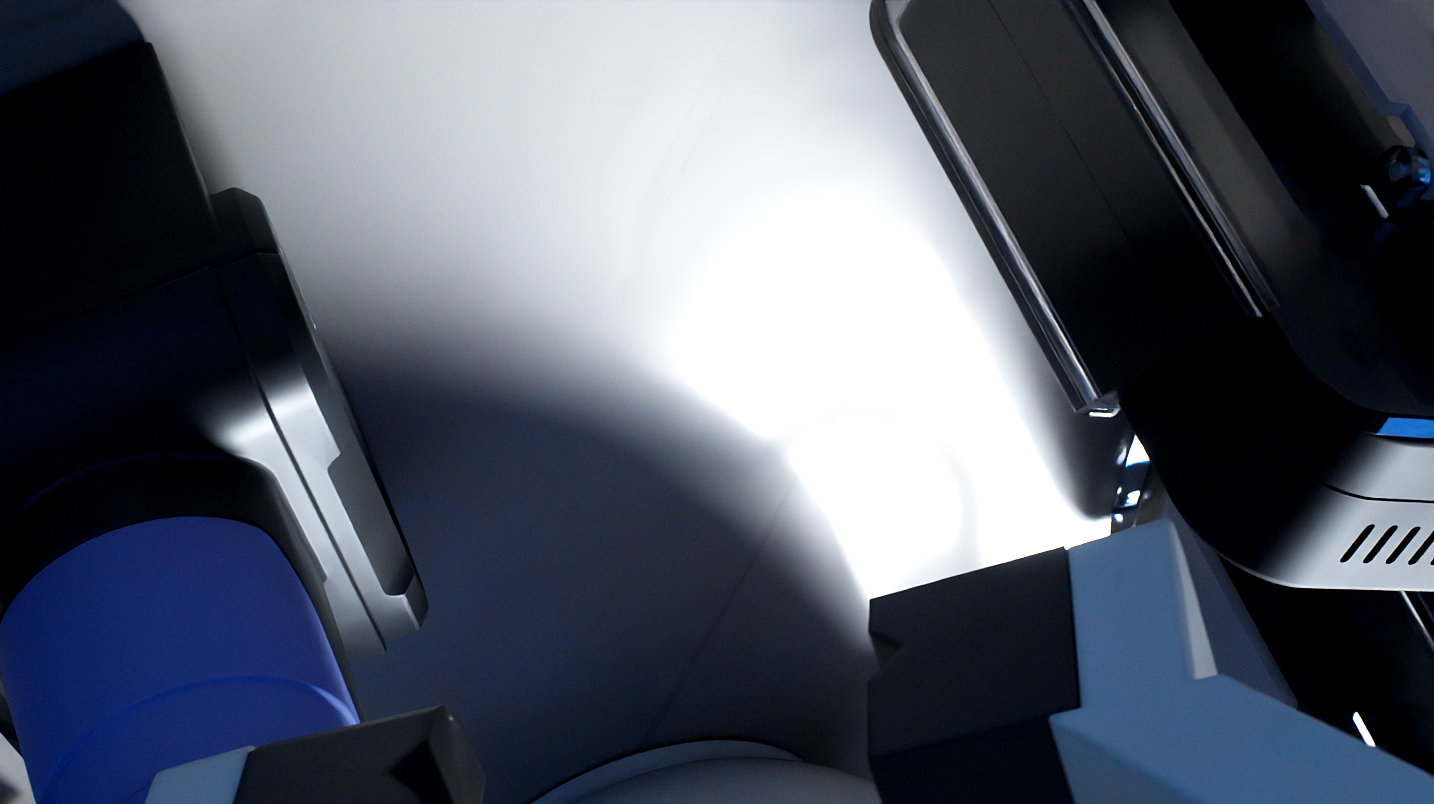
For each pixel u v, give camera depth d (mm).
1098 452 466
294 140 370
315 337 369
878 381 438
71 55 350
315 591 350
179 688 316
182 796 164
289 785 162
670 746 483
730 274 412
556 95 379
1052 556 159
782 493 449
